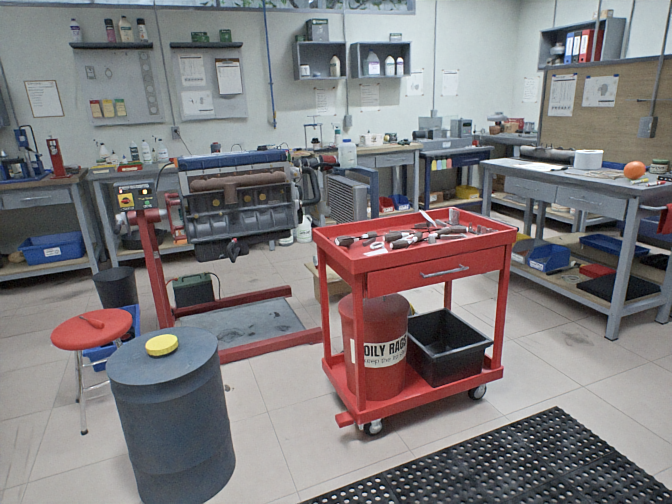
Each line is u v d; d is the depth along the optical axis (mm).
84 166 3997
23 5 3505
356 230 2013
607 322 2731
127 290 2970
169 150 4225
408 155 4572
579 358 2385
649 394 2085
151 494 1587
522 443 1816
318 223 4523
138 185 2087
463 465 1724
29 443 1963
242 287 3500
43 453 1902
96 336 1922
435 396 1909
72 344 1883
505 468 1701
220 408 1633
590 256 3254
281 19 4253
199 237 2506
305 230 4442
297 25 4324
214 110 4234
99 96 3848
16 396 2292
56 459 1866
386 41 4486
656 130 2599
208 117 4233
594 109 2943
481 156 4926
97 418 2101
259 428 1987
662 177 2350
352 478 1705
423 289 3311
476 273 1787
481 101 5384
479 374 1983
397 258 1615
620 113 2783
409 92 4986
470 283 3375
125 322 2039
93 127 3933
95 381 2386
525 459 1738
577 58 4283
